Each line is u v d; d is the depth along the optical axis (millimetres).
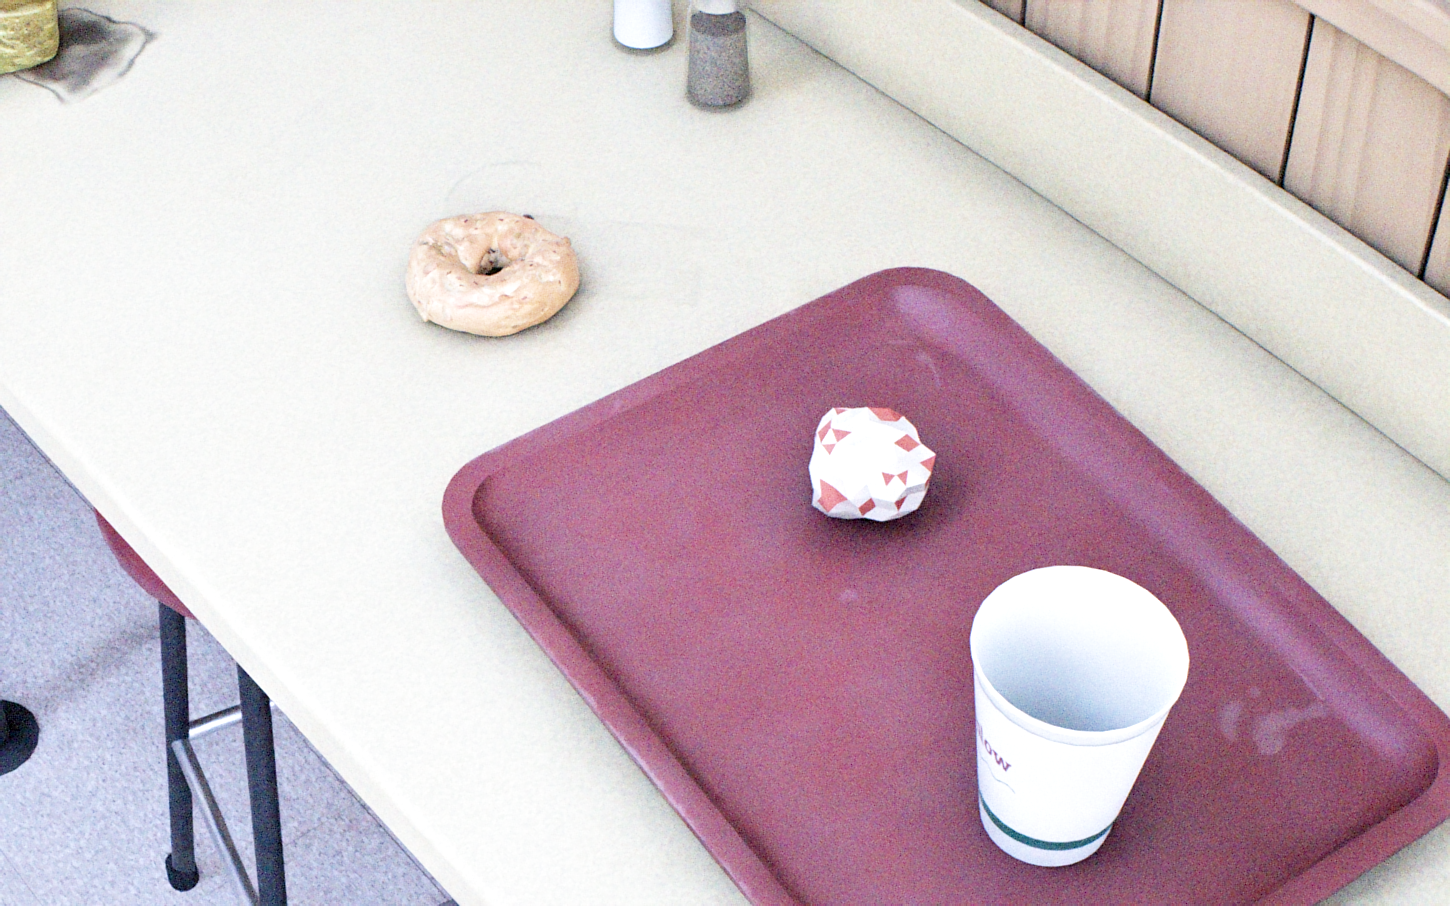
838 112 1301
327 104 1372
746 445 1138
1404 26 942
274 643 1107
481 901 1006
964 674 1029
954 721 1013
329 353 1231
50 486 2534
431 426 1184
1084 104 1157
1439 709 953
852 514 1076
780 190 1263
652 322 1209
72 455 1216
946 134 1276
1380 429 1085
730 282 1221
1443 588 1021
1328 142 1042
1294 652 1002
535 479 1134
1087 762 882
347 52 1404
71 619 2405
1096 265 1191
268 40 1425
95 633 2388
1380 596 1024
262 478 1179
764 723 1029
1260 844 947
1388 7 944
